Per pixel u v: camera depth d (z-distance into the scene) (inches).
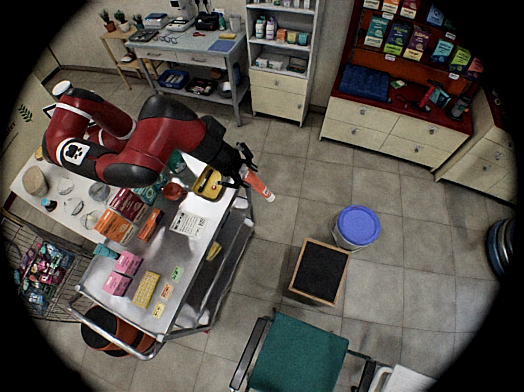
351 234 62.96
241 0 69.63
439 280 63.69
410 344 56.13
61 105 22.22
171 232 38.21
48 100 88.52
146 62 99.21
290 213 77.00
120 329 48.02
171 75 96.27
